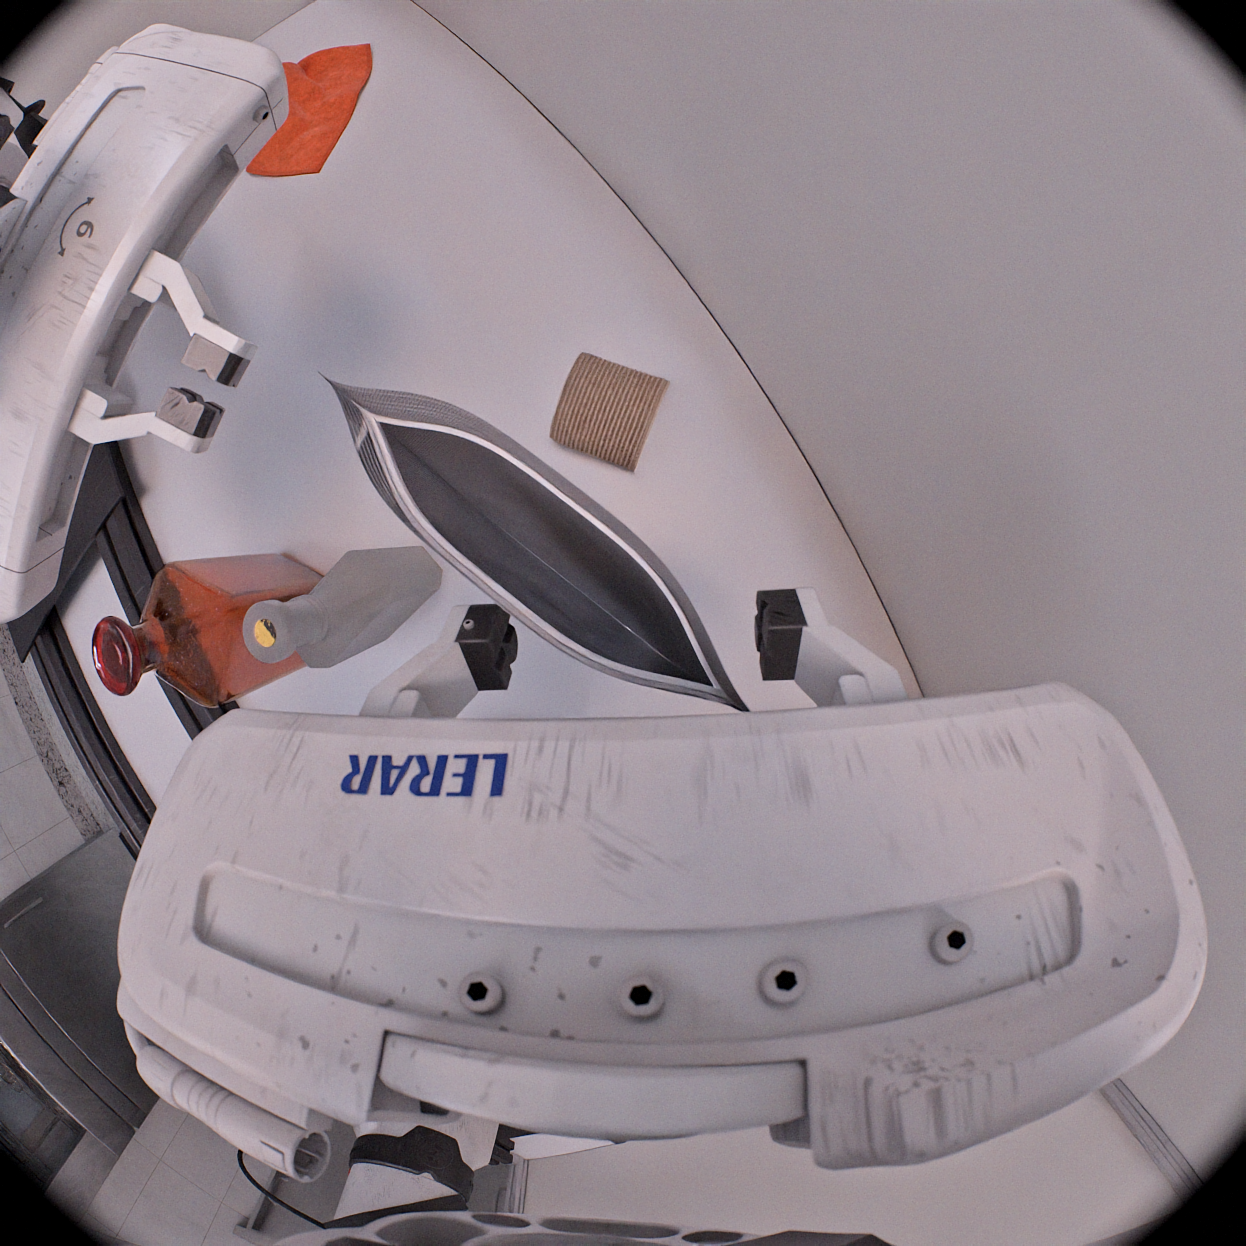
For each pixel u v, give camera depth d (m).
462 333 0.340
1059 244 0.087
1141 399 0.091
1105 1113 0.167
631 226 0.331
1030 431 0.146
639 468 0.357
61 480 0.105
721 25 0.118
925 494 0.240
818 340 0.245
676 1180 0.378
